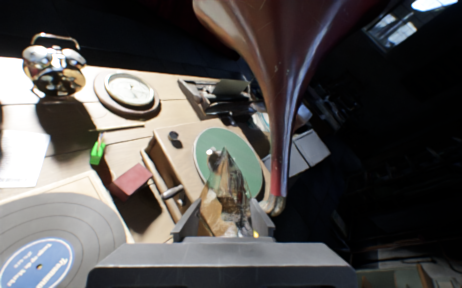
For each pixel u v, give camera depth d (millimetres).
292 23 254
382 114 5346
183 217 113
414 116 4940
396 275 1270
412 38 4667
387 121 5309
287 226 1836
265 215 119
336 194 3005
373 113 5470
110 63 1607
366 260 2081
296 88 297
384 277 1367
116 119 528
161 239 428
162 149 425
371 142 5246
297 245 81
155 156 478
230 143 566
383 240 2201
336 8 246
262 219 113
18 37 1238
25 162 357
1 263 264
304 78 296
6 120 376
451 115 4530
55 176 374
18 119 389
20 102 408
